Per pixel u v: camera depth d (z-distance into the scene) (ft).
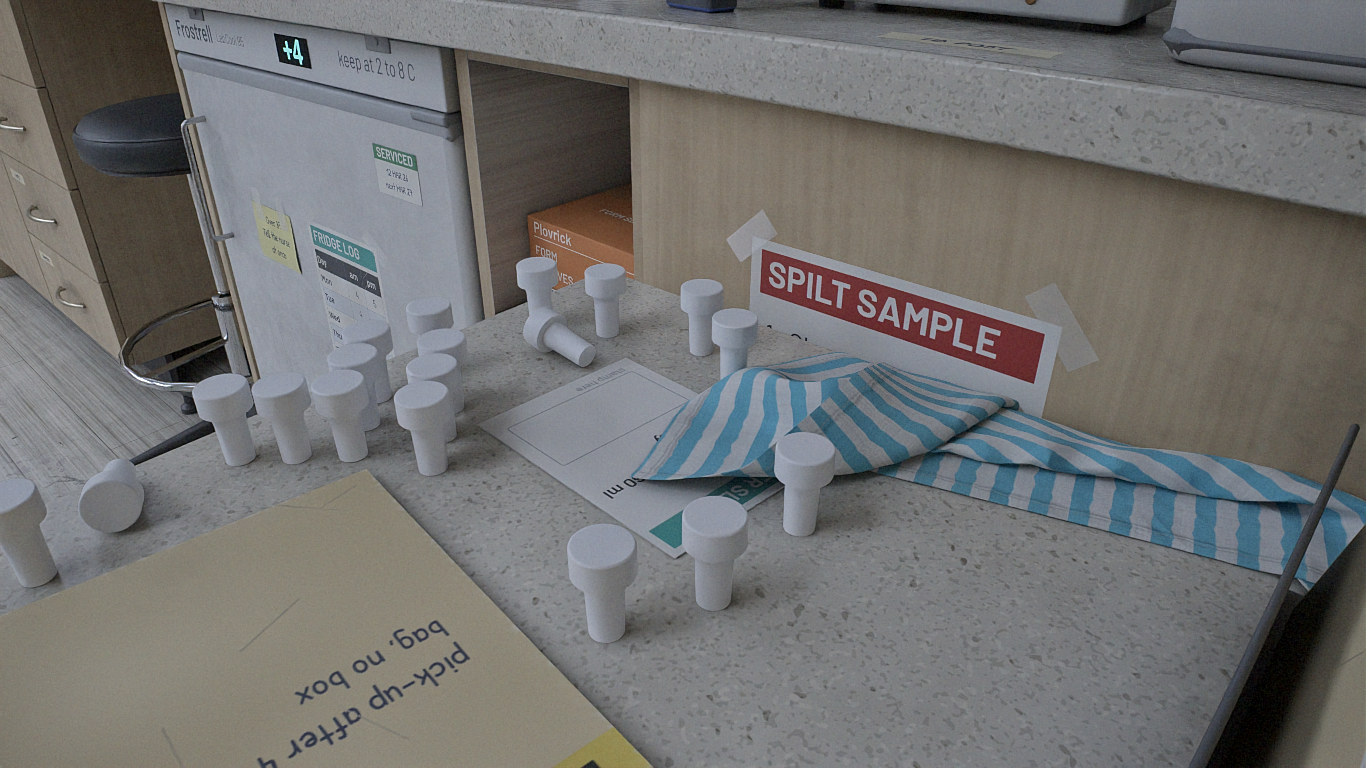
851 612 1.141
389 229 3.019
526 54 2.077
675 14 1.877
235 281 4.175
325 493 1.332
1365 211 1.120
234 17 3.209
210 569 1.183
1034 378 1.639
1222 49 1.342
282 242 3.641
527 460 1.442
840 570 1.211
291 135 3.246
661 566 1.220
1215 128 1.202
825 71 1.574
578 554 1.033
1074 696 1.018
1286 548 1.219
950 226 1.644
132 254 5.940
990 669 1.056
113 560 1.226
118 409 6.242
